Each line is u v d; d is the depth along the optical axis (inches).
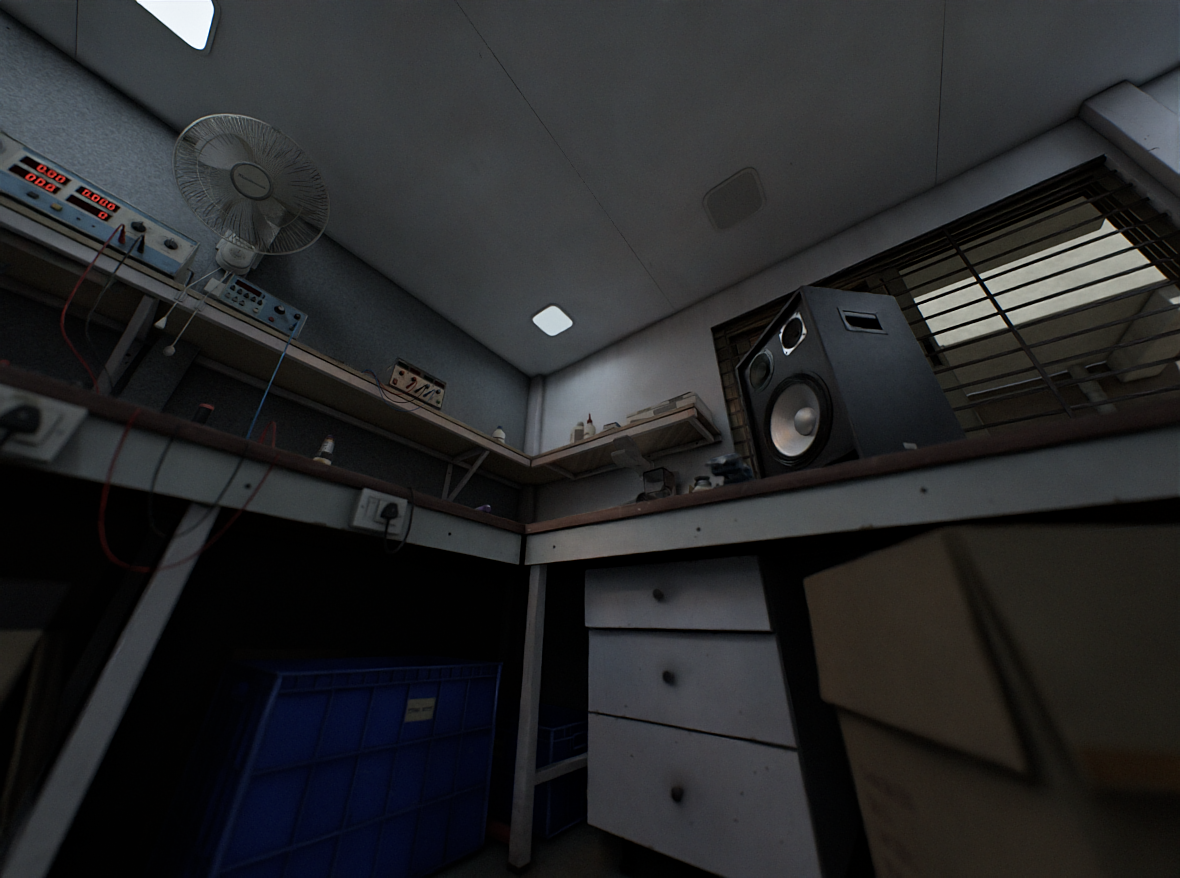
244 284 49.55
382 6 48.00
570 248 77.50
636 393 90.31
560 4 47.38
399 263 81.95
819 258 73.42
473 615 79.51
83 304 46.69
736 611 34.42
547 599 83.79
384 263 82.07
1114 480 21.27
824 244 73.88
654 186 66.28
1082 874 11.16
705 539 34.51
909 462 26.96
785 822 27.92
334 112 58.11
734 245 75.80
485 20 48.83
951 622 14.90
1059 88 53.05
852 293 45.05
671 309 91.18
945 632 15.18
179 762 37.72
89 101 53.53
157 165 57.71
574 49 51.01
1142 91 50.33
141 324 44.13
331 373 55.48
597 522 42.88
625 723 37.63
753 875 27.93
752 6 47.04
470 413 94.03
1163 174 46.82
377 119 58.74
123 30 50.69
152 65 53.81
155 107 58.23
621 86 54.31
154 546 43.70
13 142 37.19
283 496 30.13
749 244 75.51
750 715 31.61
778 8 47.13
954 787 15.68
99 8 48.92
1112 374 44.48
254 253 59.56
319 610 58.66
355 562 64.49
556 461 85.40
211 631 48.95
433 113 57.84
